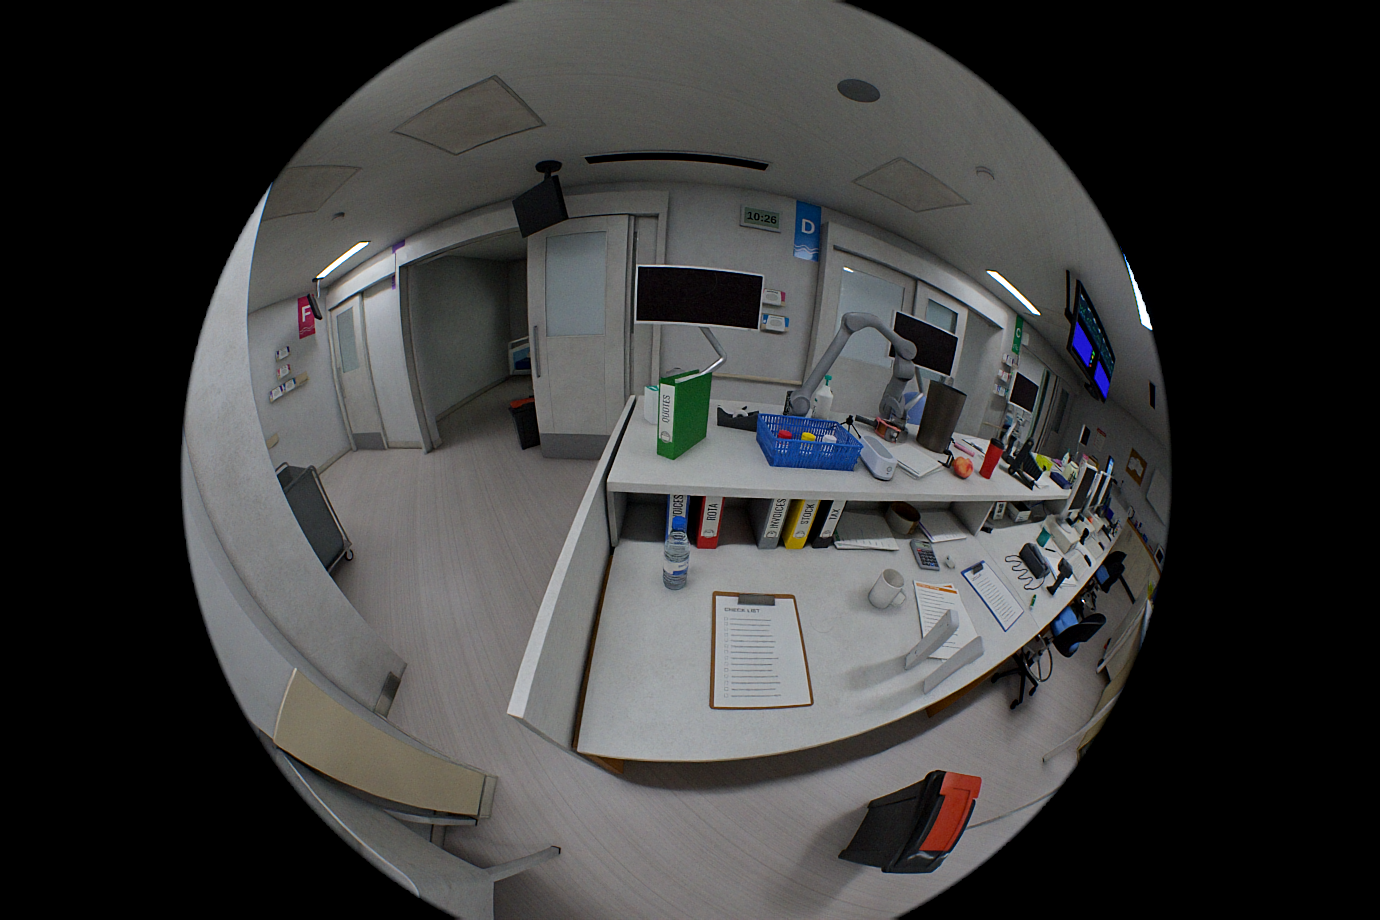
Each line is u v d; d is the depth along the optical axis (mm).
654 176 1668
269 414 1178
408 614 1233
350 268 1614
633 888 315
